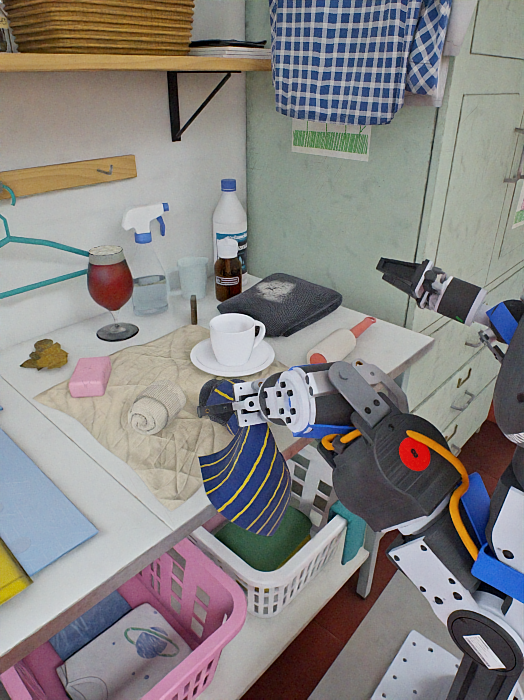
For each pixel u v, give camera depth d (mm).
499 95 1041
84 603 512
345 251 1162
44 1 660
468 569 353
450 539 356
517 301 661
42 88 865
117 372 892
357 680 777
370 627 855
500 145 1137
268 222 1296
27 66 633
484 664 366
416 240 1030
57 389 842
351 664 799
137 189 1075
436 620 865
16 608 494
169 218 1164
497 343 1729
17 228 916
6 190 863
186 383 861
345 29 783
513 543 313
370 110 790
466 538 340
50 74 866
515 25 987
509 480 304
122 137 1008
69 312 1055
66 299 1040
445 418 1559
